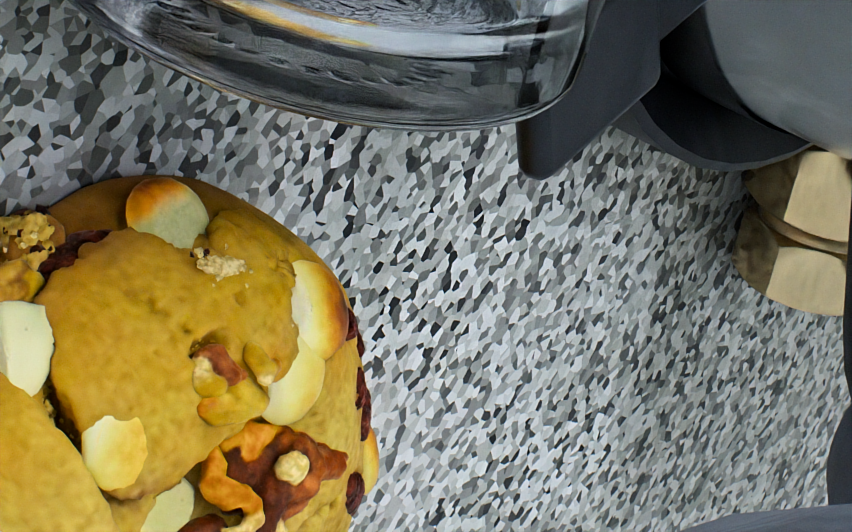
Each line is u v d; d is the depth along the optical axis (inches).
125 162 13.24
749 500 22.17
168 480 12.07
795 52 14.77
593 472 19.35
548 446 18.55
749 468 21.89
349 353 13.49
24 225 12.25
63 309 11.99
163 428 12.00
